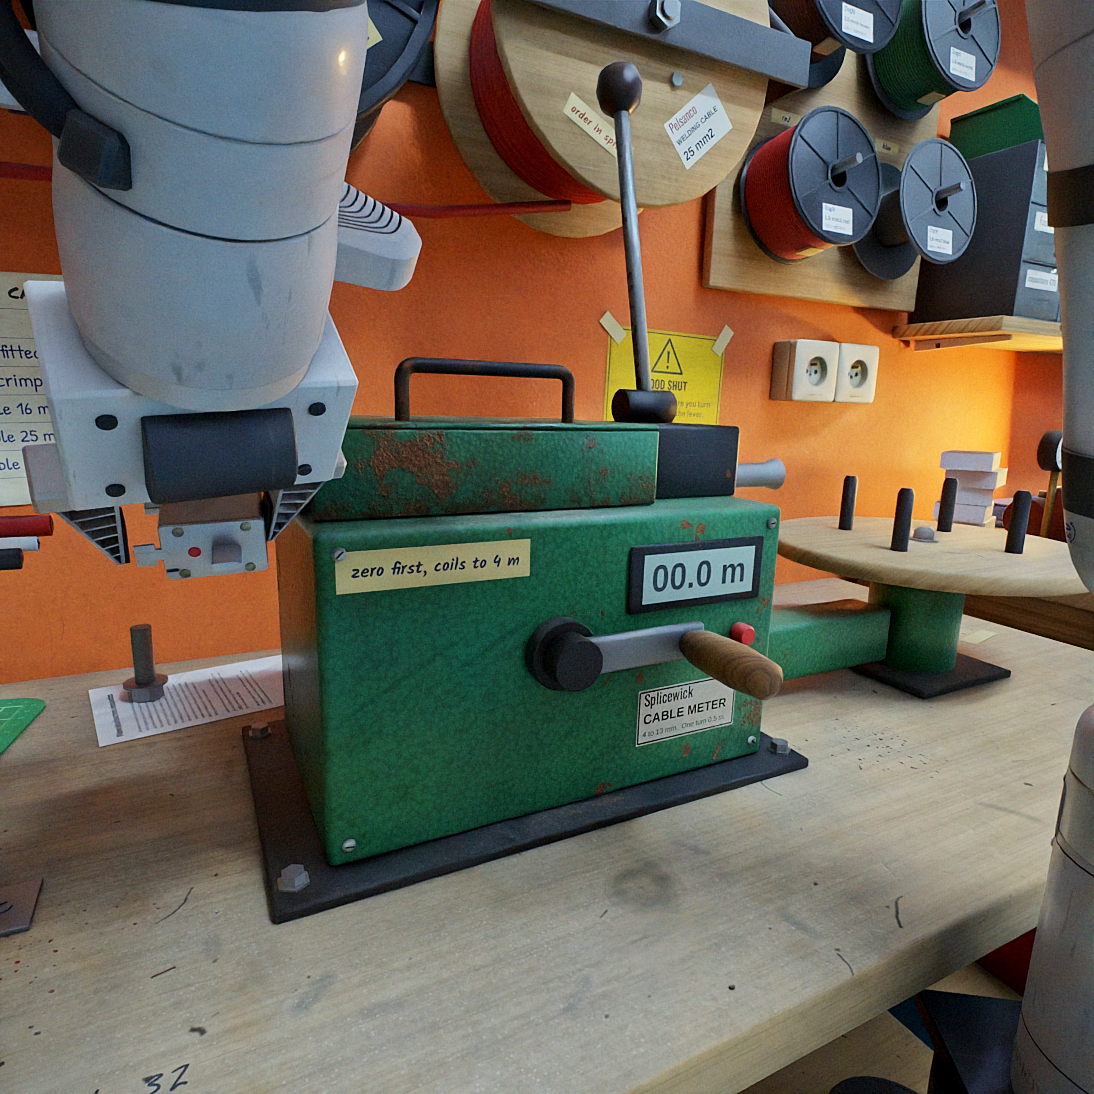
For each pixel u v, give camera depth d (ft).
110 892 1.237
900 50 2.926
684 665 1.564
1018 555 2.154
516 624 1.345
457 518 1.309
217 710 1.953
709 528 1.521
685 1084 0.958
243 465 0.797
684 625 1.457
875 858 1.389
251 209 0.558
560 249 2.699
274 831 1.380
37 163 1.941
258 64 0.474
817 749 1.828
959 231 3.107
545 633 1.334
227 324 0.634
